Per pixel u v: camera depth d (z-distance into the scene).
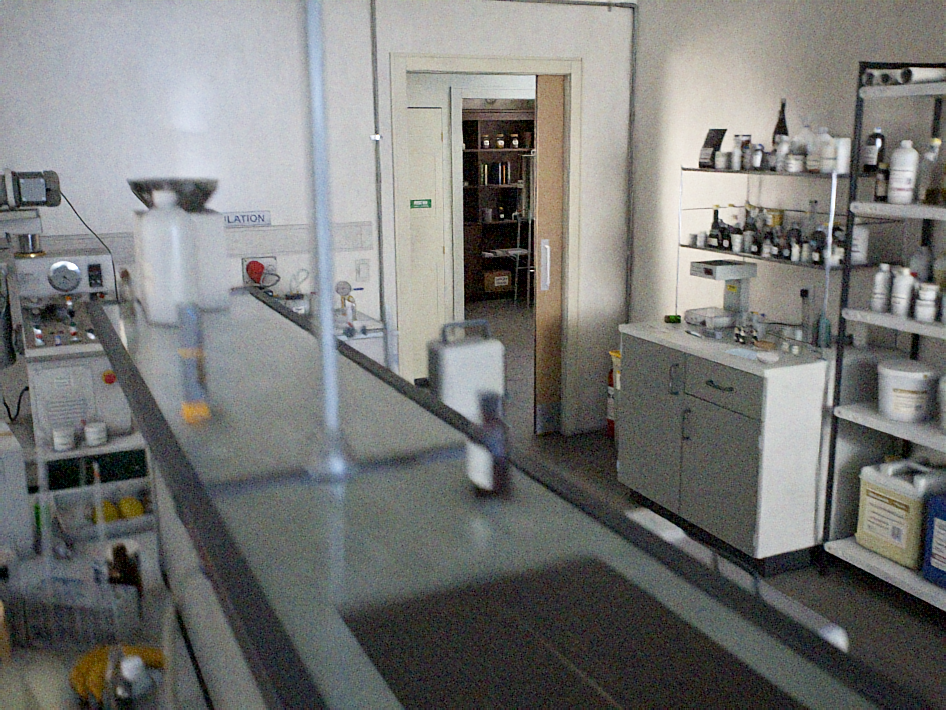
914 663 3.415
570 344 5.840
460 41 5.187
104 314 1.792
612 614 0.673
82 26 4.418
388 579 0.731
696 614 0.675
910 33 3.957
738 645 0.634
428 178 6.773
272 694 0.580
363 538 0.804
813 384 3.950
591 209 5.733
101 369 3.938
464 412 1.998
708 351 4.139
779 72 4.634
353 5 4.911
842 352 3.871
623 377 4.747
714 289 5.227
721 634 0.648
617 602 0.689
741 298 4.666
